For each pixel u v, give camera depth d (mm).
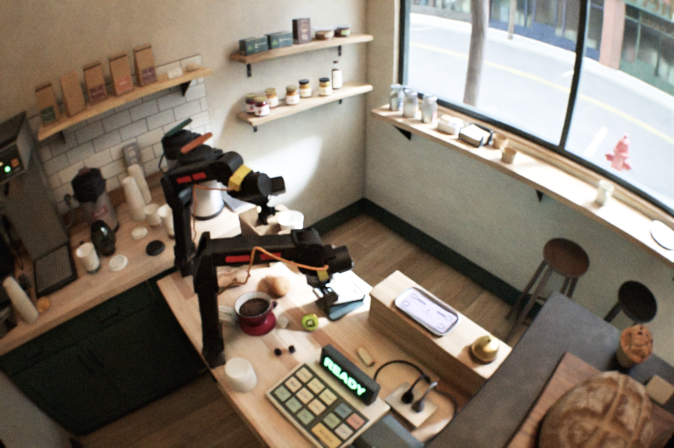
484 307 2268
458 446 382
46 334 1068
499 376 465
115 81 1312
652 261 1335
